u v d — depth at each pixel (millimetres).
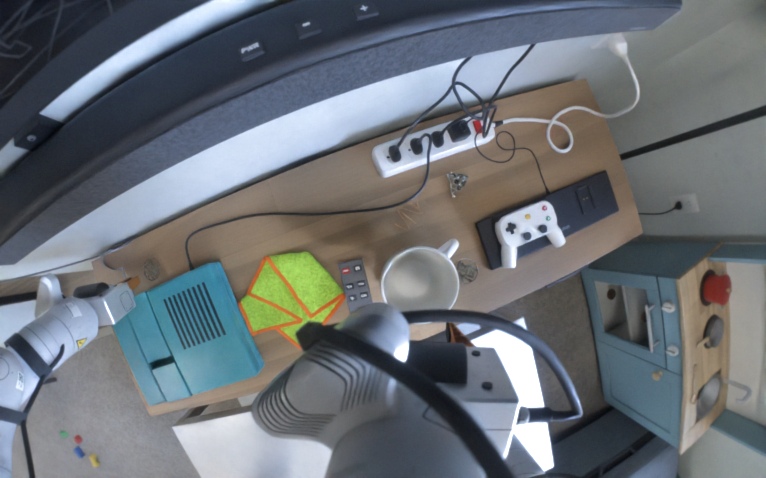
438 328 542
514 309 1084
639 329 827
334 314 546
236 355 490
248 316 542
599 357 1018
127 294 397
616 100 841
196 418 591
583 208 522
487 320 124
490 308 541
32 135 161
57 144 169
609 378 970
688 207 681
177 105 168
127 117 168
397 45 177
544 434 553
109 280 554
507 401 129
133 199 407
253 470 563
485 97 556
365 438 99
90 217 385
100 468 1109
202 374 491
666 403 654
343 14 166
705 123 529
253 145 419
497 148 543
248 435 564
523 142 542
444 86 444
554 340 1080
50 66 73
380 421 105
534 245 529
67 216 206
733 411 512
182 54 168
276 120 372
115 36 80
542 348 124
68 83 86
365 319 107
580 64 488
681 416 570
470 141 509
